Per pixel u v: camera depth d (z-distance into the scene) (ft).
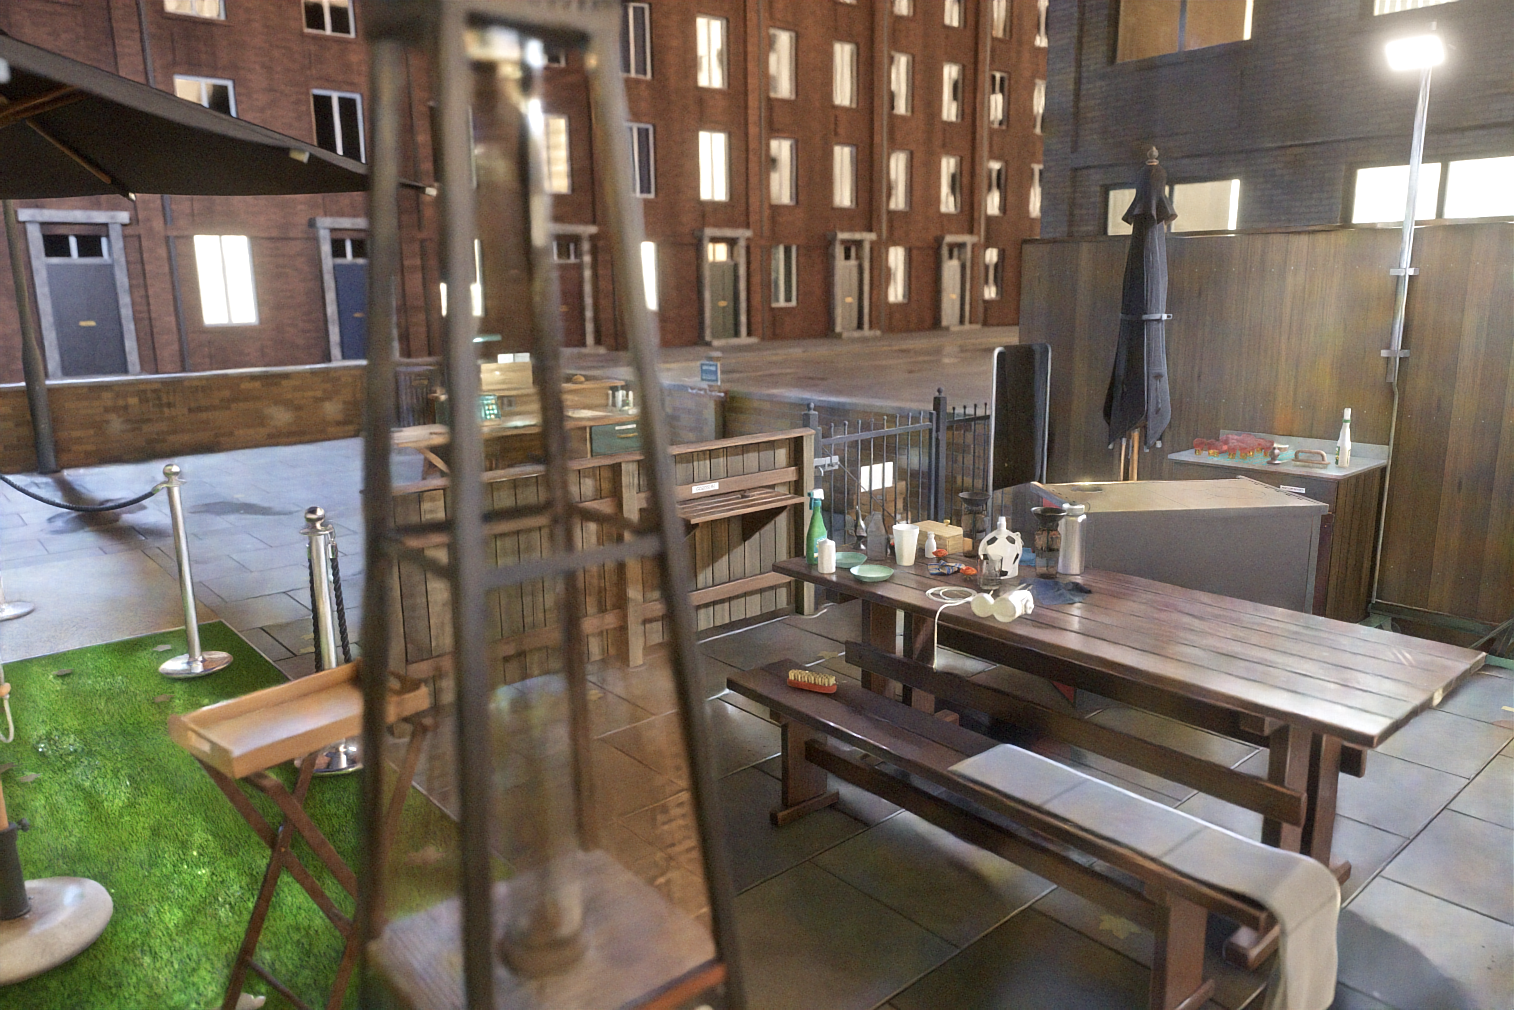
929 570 11.864
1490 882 9.970
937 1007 8.379
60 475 33.631
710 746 4.434
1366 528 16.475
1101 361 20.175
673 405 31.060
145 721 14.268
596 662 16.179
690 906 4.802
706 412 29.865
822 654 16.344
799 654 16.386
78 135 10.014
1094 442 20.539
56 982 8.882
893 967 8.874
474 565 3.684
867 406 24.912
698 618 16.972
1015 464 20.211
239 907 9.869
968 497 12.526
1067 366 20.752
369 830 4.626
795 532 18.097
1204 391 18.694
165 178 10.856
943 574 11.747
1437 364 15.876
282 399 39.362
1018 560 11.582
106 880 10.436
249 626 18.179
